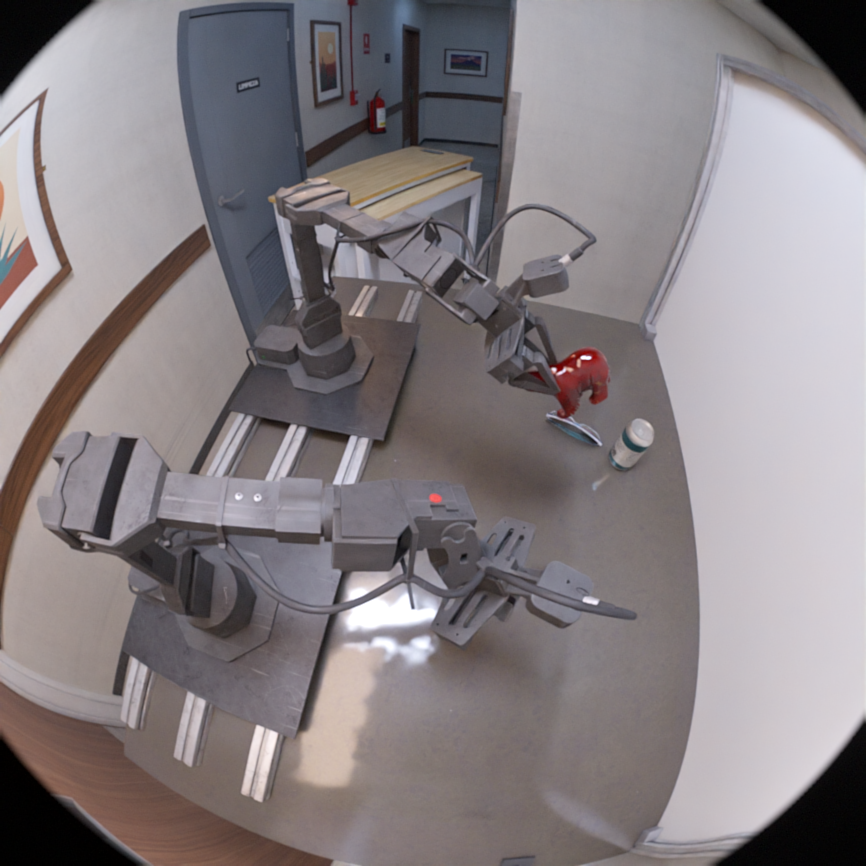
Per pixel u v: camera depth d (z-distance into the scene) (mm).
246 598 540
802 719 154
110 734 662
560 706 516
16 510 655
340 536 254
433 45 4199
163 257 1256
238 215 1683
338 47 1955
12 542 620
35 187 491
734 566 534
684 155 1273
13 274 546
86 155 661
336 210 518
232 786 384
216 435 1874
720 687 427
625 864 220
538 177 1592
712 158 637
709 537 645
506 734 490
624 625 599
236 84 1234
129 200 968
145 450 265
